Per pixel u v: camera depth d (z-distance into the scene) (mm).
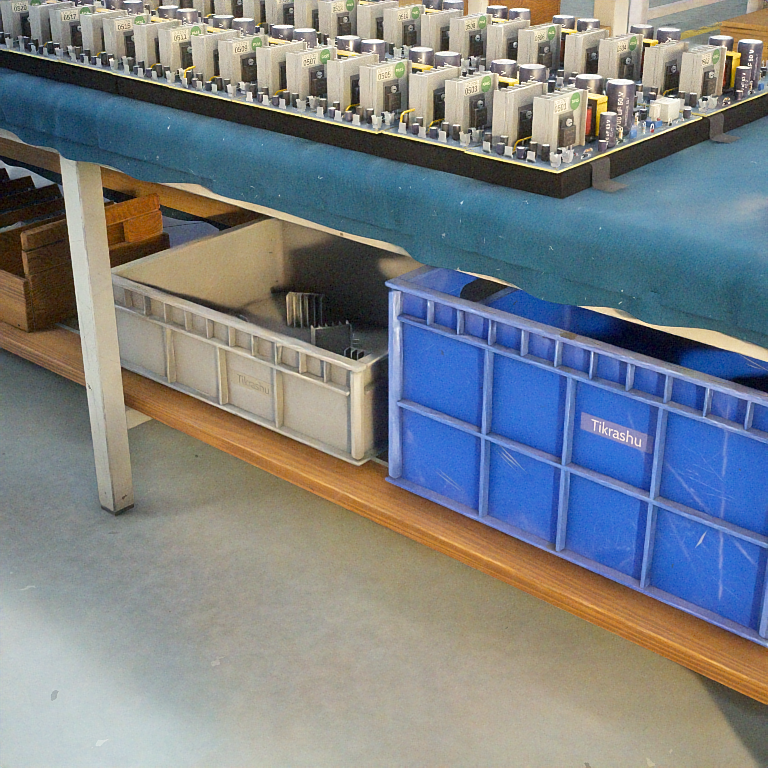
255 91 1083
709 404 951
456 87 953
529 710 1148
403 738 1115
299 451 1297
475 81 963
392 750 1101
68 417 1678
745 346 830
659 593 1043
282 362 1282
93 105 1192
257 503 1478
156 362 1426
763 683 963
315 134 1036
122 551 1386
